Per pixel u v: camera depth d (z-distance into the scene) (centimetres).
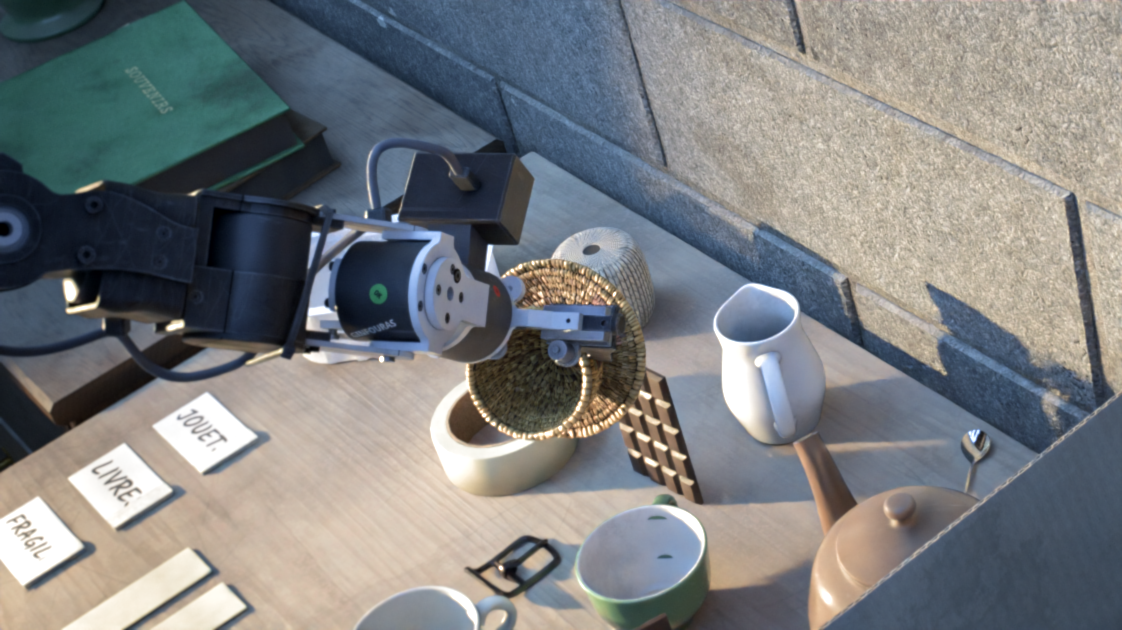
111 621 154.5
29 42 227.8
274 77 211.7
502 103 202.3
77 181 185.3
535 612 147.4
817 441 139.0
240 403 172.9
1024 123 135.1
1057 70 129.5
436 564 153.2
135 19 227.7
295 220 114.2
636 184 186.7
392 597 142.3
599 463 158.7
